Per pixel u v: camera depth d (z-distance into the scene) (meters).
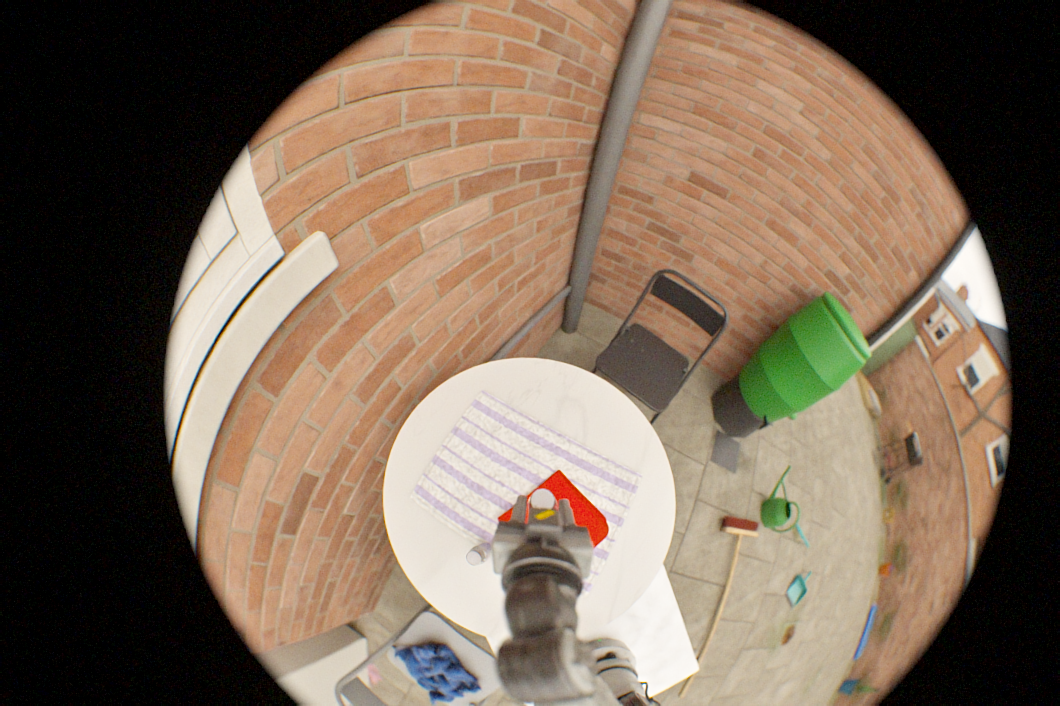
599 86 0.339
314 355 0.241
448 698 0.228
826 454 1.654
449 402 0.517
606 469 0.517
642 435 0.577
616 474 0.515
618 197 1.042
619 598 0.386
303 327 0.197
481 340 0.827
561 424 0.551
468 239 0.489
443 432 0.482
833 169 0.322
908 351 1.777
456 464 0.454
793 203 0.603
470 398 0.534
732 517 1.152
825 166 0.341
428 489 0.413
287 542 0.173
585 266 1.143
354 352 0.339
